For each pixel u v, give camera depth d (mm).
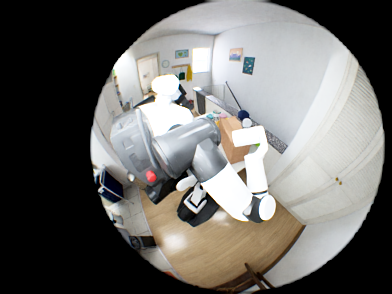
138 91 1649
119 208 559
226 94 2933
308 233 714
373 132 170
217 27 1249
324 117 478
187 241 729
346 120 342
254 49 1438
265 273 433
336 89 325
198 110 2365
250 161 318
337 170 480
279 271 368
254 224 1028
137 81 1425
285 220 1063
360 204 258
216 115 1224
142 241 345
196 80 2868
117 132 107
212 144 206
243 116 1195
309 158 674
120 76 812
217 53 2268
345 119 346
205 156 185
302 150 724
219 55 2260
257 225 1019
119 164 711
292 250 624
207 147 194
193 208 826
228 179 204
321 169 602
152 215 813
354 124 296
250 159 319
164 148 125
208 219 963
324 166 571
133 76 1210
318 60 751
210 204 1027
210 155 191
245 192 223
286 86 1447
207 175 185
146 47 871
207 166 185
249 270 428
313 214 765
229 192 197
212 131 217
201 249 694
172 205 1025
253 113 2423
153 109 233
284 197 1111
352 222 236
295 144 762
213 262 581
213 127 222
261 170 309
